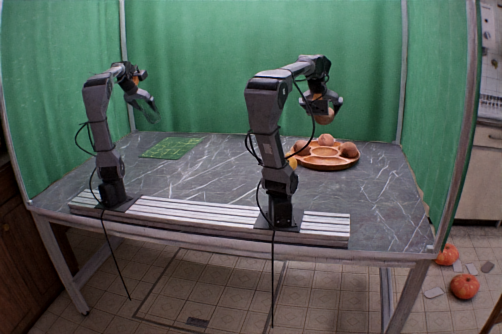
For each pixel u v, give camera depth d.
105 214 1.096
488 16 1.736
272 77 0.777
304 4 1.485
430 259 0.893
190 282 1.795
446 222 0.820
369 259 0.949
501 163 1.819
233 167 1.462
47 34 1.169
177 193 1.261
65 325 1.415
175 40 1.696
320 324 1.489
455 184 0.771
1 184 1.197
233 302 1.654
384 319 1.224
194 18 1.624
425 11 1.044
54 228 1.575
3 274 1.175
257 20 1.563
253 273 1.861
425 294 1.582
